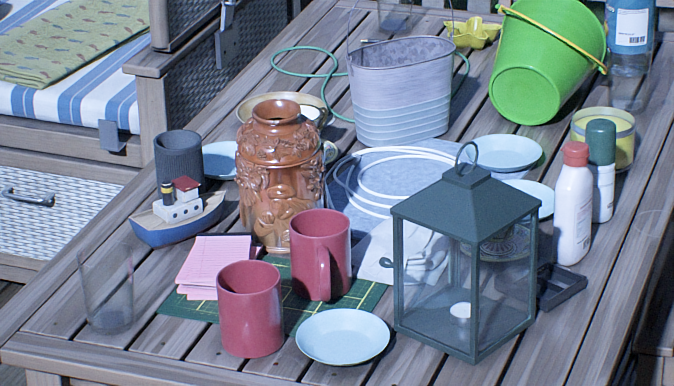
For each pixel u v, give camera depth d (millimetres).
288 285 2199
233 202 2419
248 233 2253
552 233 2315
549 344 2062
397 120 2539
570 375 2001
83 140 3316
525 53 2574
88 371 2046
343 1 3137
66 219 3410
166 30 3170
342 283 2161
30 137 3363
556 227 2210
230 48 3421
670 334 2601
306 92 2764
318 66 2867
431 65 2522
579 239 2219
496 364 2025
